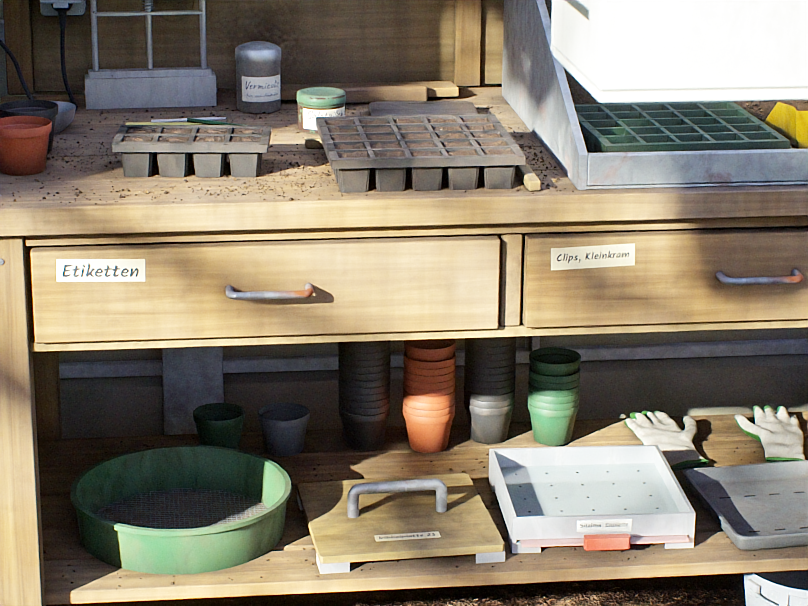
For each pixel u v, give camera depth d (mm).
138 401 3673
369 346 3407
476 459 3444
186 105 3314
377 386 3435
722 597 3535
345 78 3461
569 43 1419
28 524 2869
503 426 3506
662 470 3298
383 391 3447
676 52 1325
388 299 2825
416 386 3428
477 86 3483
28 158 2865
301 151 3030
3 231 2714
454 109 3226
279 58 3262
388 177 2793
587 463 3354
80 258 2755
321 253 2793
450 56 3471
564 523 3081
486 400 3475
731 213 2829
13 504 2857
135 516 3195
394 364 3769
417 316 2838
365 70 3461
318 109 3116
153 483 3290
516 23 3258
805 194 2833
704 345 3833
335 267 2802
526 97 3190
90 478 3194
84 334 2788
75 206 2718
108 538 3021
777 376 3809
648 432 3526
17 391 2806
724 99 1339
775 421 3564
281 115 3258
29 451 2836
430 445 3464
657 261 2855
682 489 3329
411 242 2805
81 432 3679
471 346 3461
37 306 2768
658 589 3564
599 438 3542
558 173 2907
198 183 2833
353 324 2830
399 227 2804
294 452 3455
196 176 2873
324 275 2803
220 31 3411
